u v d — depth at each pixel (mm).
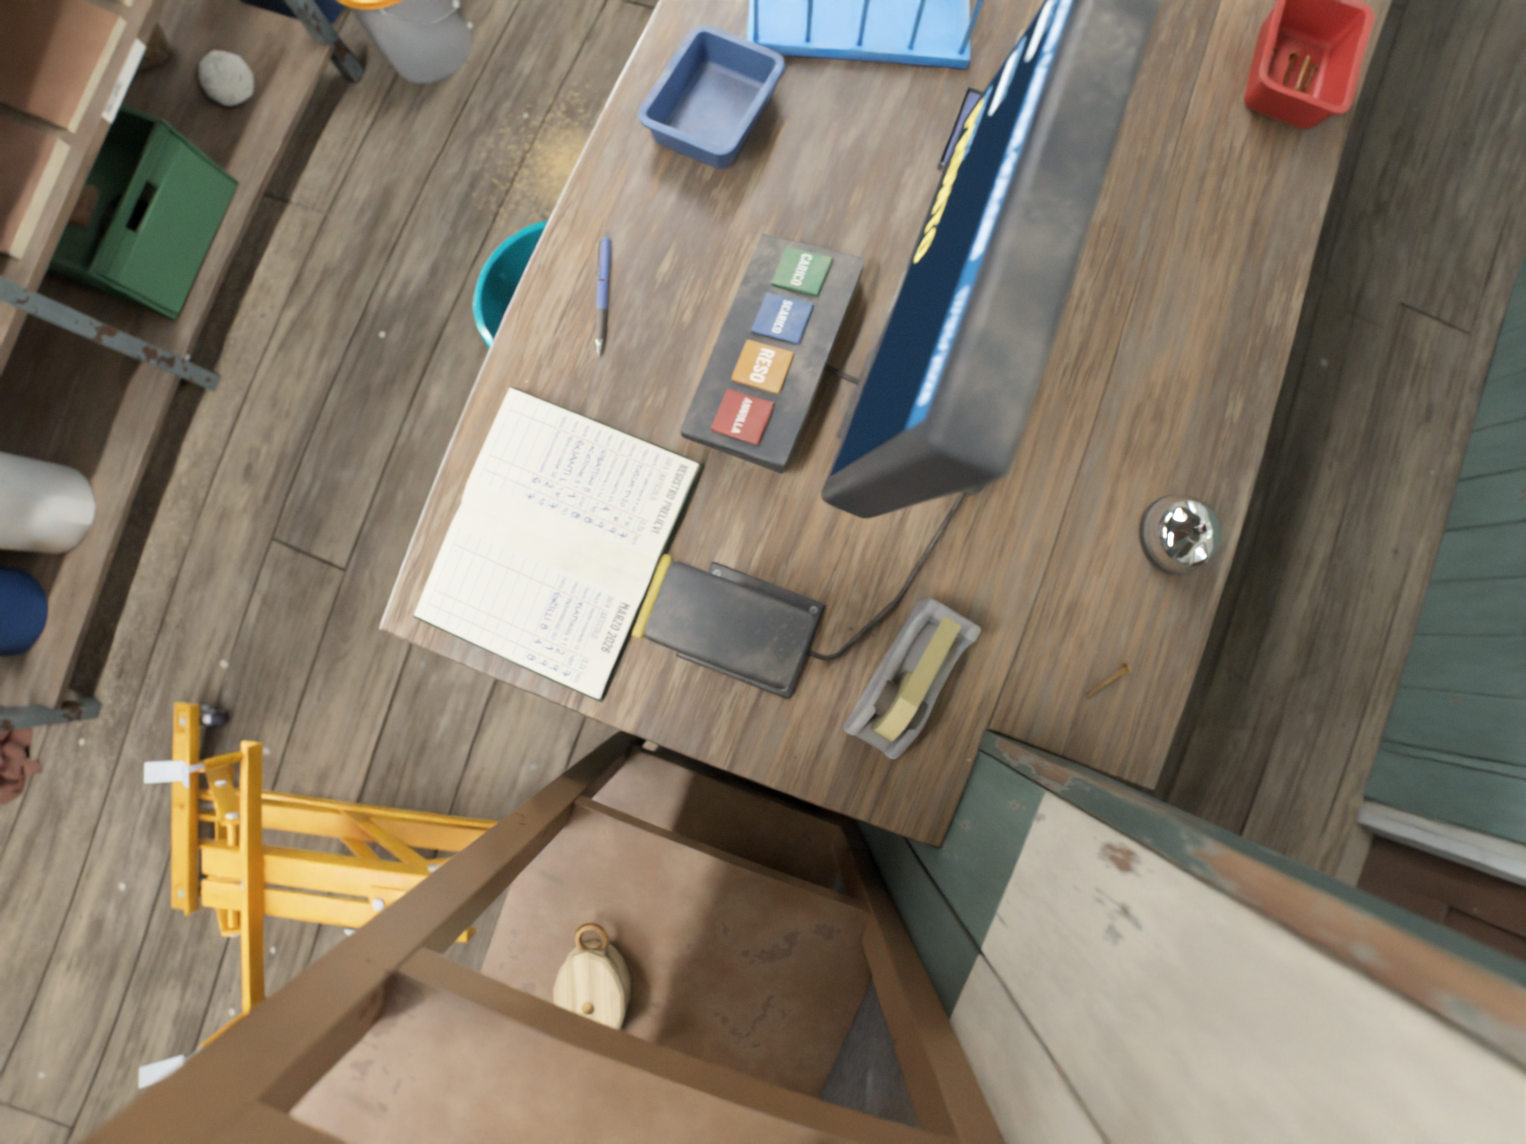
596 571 749
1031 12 784
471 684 1669
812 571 759
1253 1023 278
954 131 774
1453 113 1733
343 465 1688
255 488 1685
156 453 1688
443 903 455
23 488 1367
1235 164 778
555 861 767
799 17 764
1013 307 319
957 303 346
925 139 777
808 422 764
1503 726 1371
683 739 752
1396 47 1739
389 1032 368
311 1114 366
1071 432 765
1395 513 1690
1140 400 767
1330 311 1710
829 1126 374
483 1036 368
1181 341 769
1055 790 542
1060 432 765
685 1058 394
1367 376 1704
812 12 718
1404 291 1713
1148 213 775
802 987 762
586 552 747
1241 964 299
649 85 779
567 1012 396
